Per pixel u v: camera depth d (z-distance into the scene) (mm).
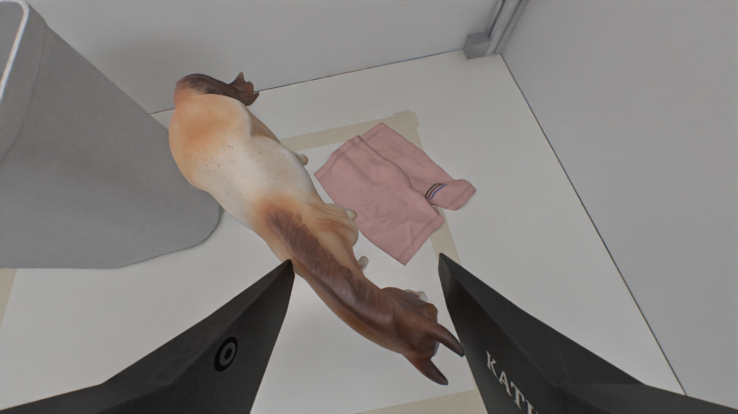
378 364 359
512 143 466
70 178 216
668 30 268
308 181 133
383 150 478
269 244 114
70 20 367
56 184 208
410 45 521
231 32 428
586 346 348
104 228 278
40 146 194
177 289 417
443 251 407
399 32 489
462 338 80
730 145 241
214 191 118
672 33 266
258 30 434
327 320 384
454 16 480
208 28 415
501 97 503
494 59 538
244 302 75
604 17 327
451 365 352
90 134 237
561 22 388
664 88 282
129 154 277
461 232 416
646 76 296
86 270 440
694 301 294
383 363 359
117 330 401
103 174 242
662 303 328
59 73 223
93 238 293
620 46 316
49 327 410
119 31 393
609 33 325
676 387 326
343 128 504
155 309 408
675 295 312
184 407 52
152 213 307
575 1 360
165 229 340
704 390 302
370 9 437
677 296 310
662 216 309
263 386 360
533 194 429
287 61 501
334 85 545
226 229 448
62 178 210
